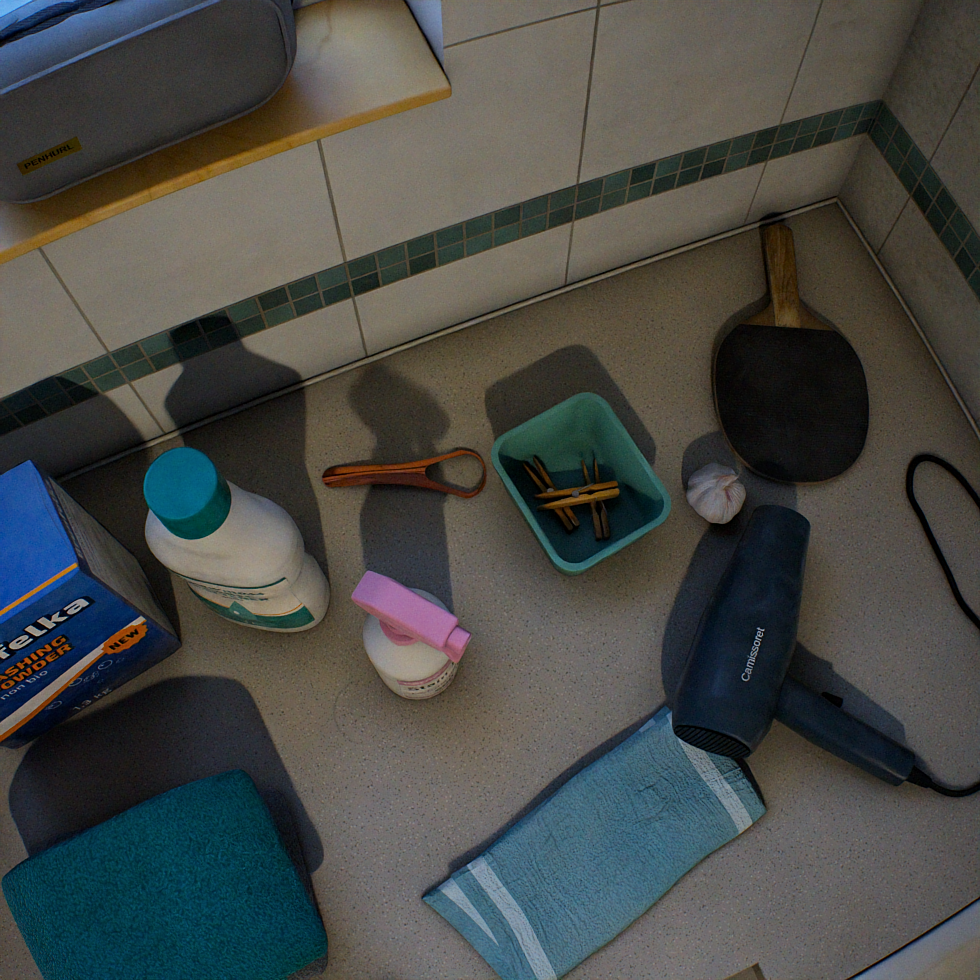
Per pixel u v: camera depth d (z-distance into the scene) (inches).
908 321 37.25
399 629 25.75
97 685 30.38
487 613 32.95
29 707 28.49
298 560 27.63
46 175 21.37
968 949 32.47
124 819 26.37
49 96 19.43
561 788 30.42
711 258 38.13
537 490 34.38
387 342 35.96
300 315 32.06
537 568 33.53
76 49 19.22
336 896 29.45
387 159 26.89
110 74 19.80
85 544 25.78
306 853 29.95
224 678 32.02
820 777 30.88
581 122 28.75
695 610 33.01
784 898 29.40
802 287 37.72
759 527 31.76
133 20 19.48
